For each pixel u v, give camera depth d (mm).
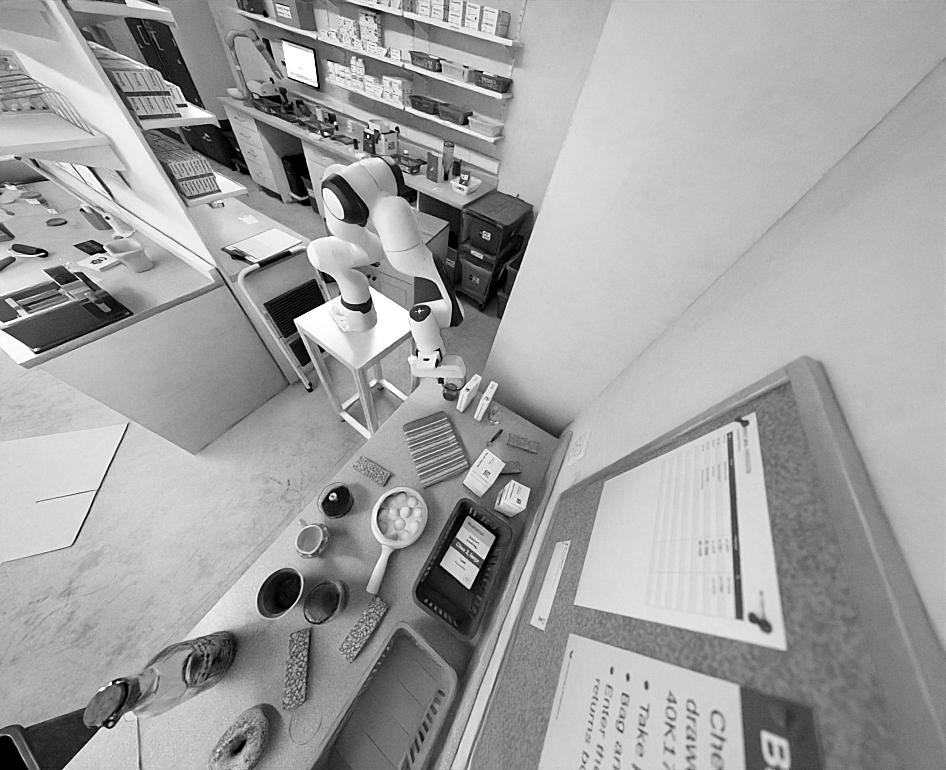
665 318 681
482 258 2420
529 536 758
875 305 252
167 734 529
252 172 3450
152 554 1343
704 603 237
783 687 168
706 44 412
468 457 958
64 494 1422
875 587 152
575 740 280
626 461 485
